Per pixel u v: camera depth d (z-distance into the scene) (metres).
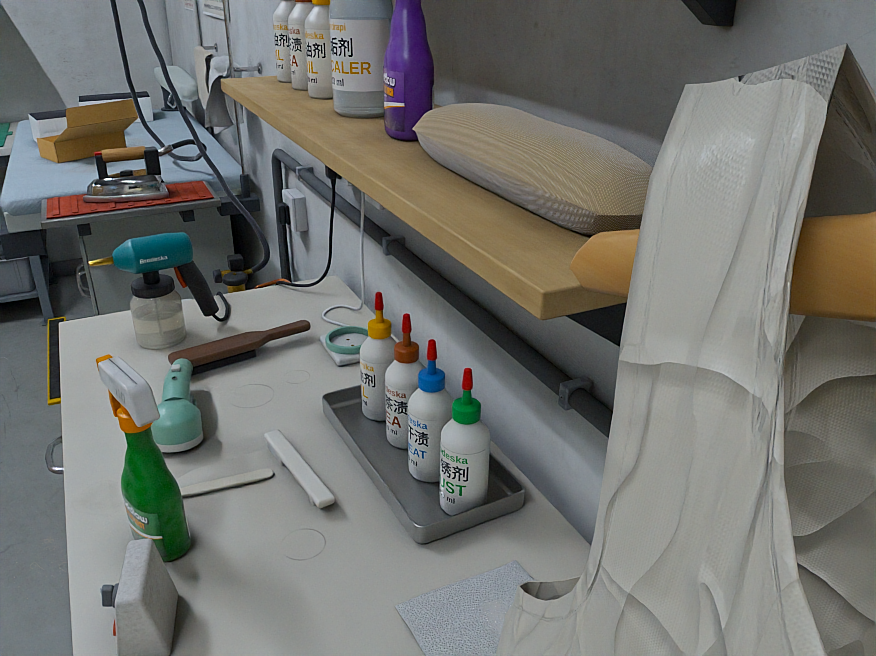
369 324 0.997
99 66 3.384
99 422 1.036
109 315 1.352
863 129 0.175
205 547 0.817
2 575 1.869
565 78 0.742
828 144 0.186
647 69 0.633
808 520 0.245
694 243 0.186
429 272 1.085
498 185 0.598
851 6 0.454
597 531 0.236
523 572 0.789
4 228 1.946
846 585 0.239
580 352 0.813
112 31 3.347
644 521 0.200
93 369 1.171
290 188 1.852
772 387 0.163
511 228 0.535
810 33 0.485
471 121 0.631
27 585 1.841
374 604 0.748
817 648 0.146
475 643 0.704
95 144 2.260
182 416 0.956
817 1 0.475
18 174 2.075
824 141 0.186
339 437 1.013
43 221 1.729
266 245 1.828
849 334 0.215
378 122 0.890
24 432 2.454
